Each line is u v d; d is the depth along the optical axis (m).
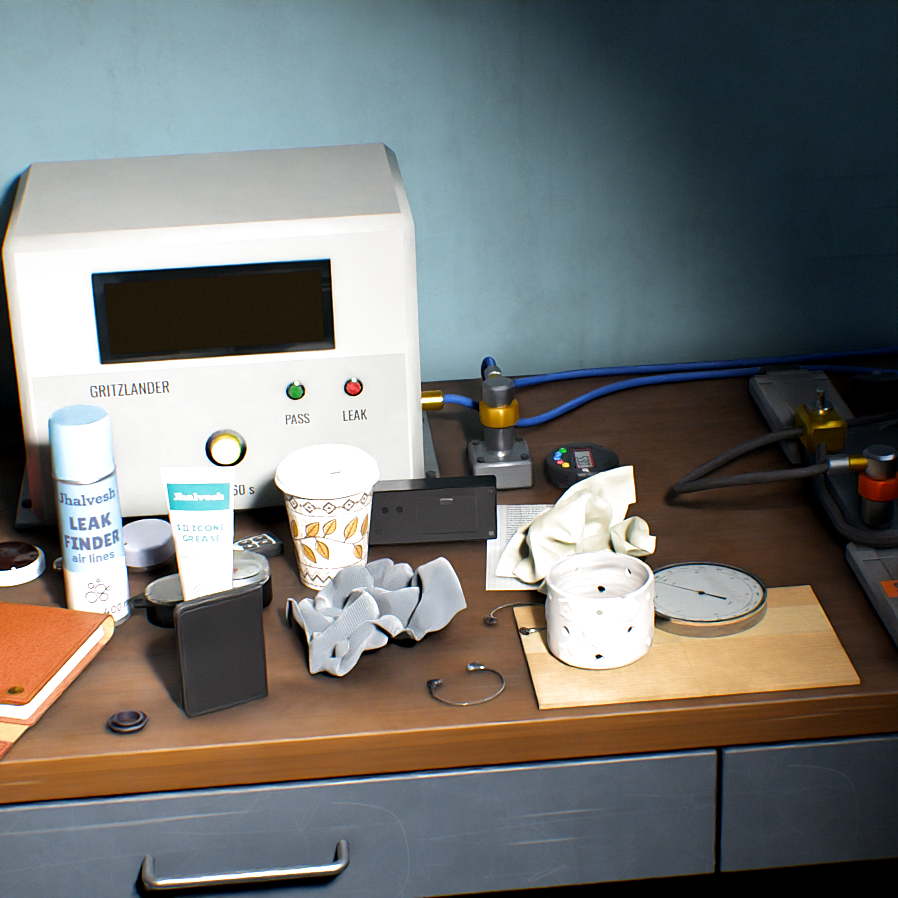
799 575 2.045
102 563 1.969
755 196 2.451
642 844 1.891
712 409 2.401
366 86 2.359
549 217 2.437
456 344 2.486
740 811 1.887
